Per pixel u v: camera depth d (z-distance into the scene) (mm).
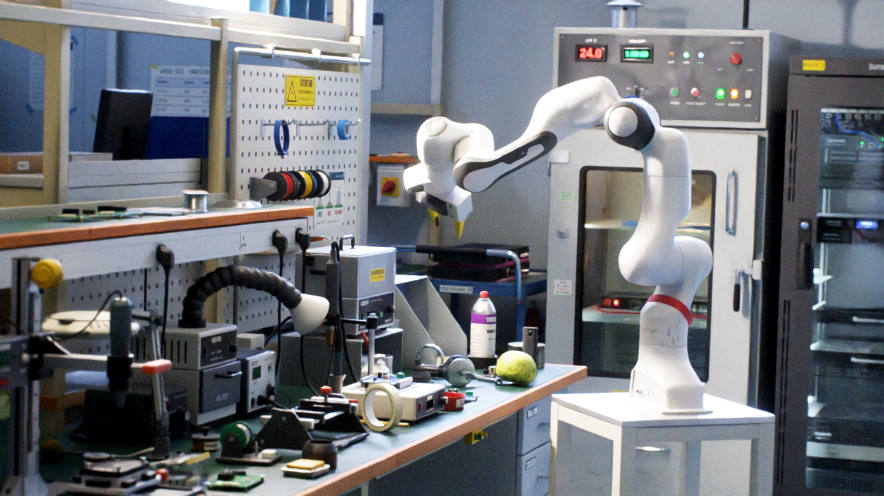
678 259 4526
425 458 4956
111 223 3683
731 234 6602
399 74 7755
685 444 4821
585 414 4542
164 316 3831
